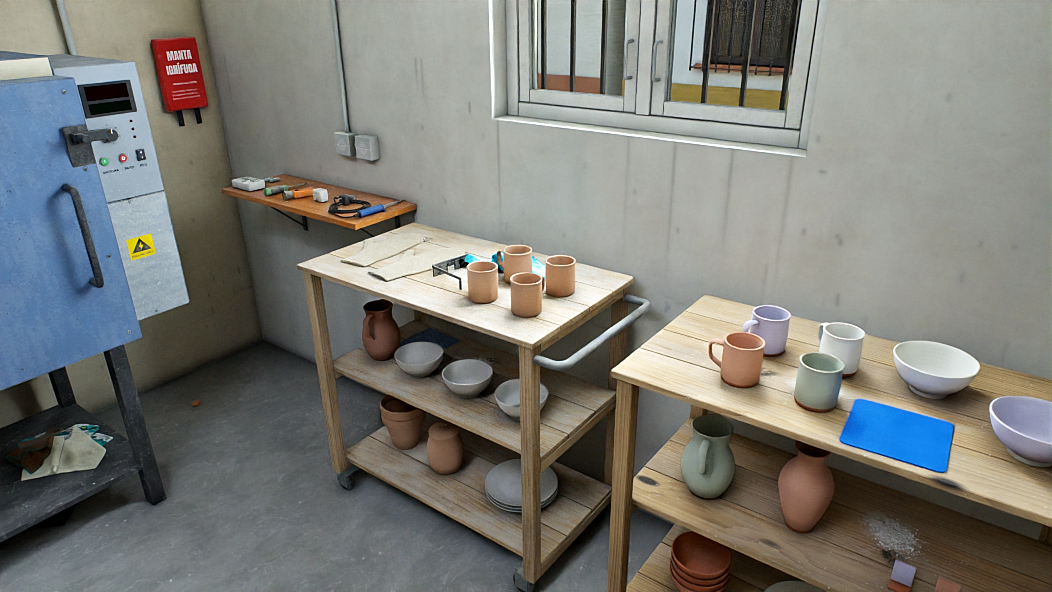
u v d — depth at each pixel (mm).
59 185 1917
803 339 1704
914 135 1575
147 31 2882
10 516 2211
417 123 2490
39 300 1944
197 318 3362
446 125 2411
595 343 1804
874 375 1545
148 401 3154
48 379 2888
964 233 1580
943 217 1595
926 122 1553
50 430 2577
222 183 3303
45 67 1934
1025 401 1320
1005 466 1251
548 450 1926
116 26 2785
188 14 2997
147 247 2274
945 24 1473
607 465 2337
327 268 2171
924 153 1575
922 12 1490
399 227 2727
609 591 1847
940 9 1469
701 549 1954
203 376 3352
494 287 1909
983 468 1247
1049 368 1569
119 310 2127
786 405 1440
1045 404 1306
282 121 2960
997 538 1603
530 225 2334
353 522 2426
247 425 2972
